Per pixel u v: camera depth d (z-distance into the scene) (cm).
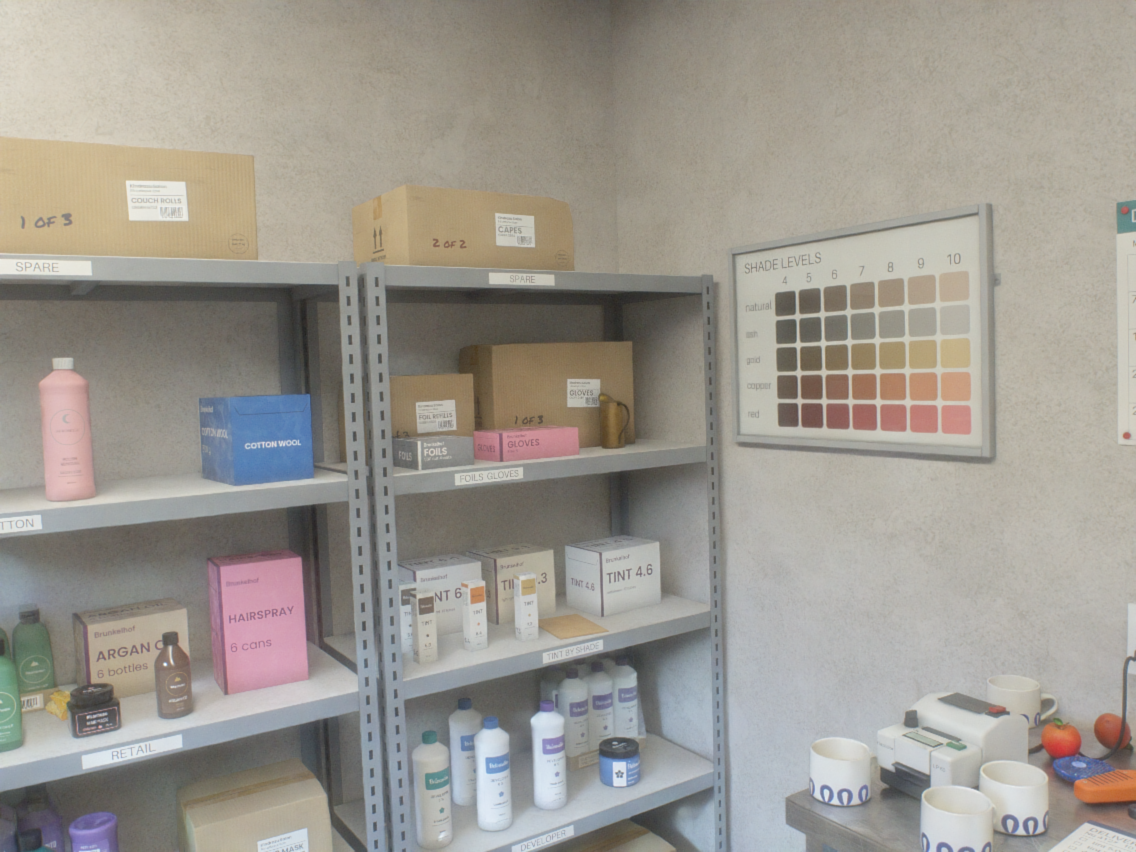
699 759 245.2
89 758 156.9
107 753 158.4
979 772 135.3
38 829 161.5
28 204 152.7
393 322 232.2
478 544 247.2
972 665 181.5
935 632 188.3
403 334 233.8
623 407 233.5
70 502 159.2
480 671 199.3
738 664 237.9
